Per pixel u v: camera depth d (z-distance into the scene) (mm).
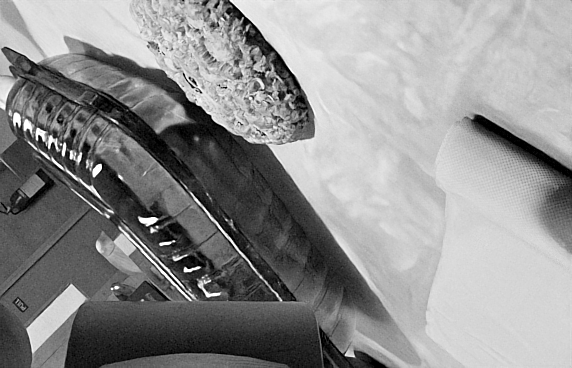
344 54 222
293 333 66
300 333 66
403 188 267
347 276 426
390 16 188
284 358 64
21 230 6172
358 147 268
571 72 154
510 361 307
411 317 392
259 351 64
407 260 325
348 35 211
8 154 4130
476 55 174
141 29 302
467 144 187
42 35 545
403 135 234
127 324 65
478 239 231
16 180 6340
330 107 259
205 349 63
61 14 450
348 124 259
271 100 264
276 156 350
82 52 489
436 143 222
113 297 2723
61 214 6206
